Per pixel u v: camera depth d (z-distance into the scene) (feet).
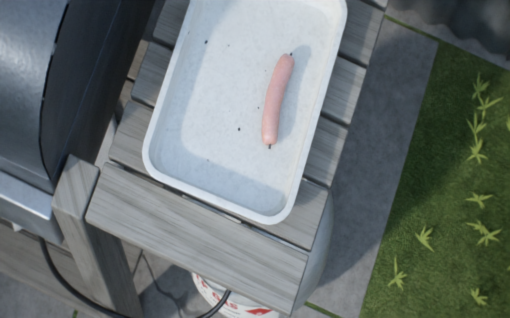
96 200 5.260
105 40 5.438
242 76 5.418
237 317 7.428
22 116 4.841
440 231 8.031
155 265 7.942
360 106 8.269
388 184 8.115
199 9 5.470
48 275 7.383
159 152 5.311
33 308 7.849
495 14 7.915
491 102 8.231
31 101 4.781
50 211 5.414
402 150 8.183
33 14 4.705
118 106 7.697
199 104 5.379
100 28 5.284
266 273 5.178
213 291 7.155
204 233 5.224
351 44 5.479
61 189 5.272
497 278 7.943
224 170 5.294
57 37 4.693
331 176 5.302
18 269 7.391
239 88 5.402
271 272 5.179
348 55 5.472
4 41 4.732
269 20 5.496
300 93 5.399
